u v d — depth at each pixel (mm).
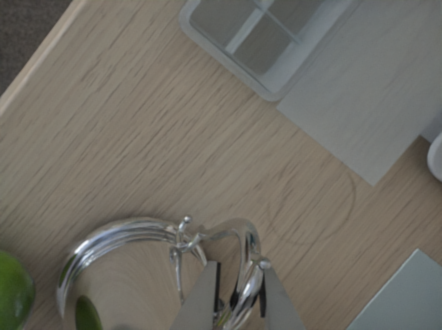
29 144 339
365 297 456
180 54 345
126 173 362
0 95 1080
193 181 378
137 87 345
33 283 334
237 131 374
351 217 425
